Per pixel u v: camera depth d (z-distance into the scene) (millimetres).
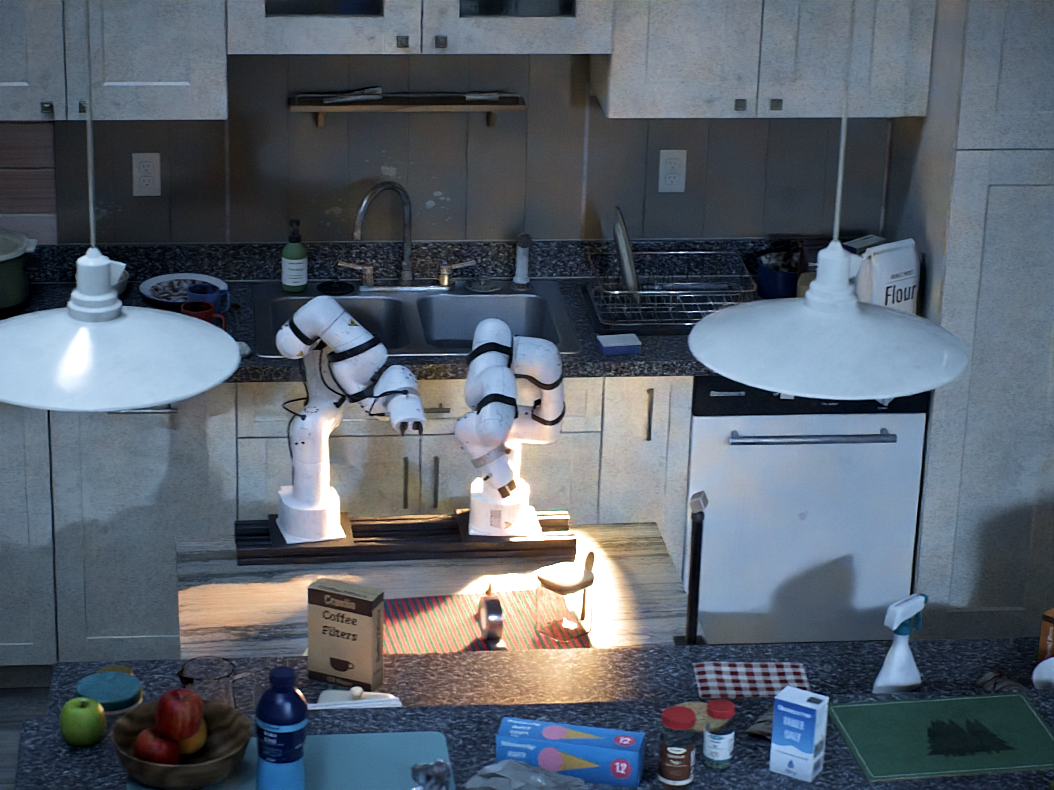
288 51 6657
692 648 5362
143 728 4491
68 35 6613
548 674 5244
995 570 7136
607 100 6846
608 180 7264
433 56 7086
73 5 6587
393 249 7253
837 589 7122
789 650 5366
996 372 6927
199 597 5841
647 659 5313
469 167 7207
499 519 6046
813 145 7292
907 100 6931
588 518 6964
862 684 5244
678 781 4434
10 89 6646
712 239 7355
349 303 7148
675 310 7114
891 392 4096
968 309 6847
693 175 7285
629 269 6950
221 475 6808
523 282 7224
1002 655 5373
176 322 4198
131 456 6771
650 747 4589
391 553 6032
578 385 6827
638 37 6774
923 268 7002
